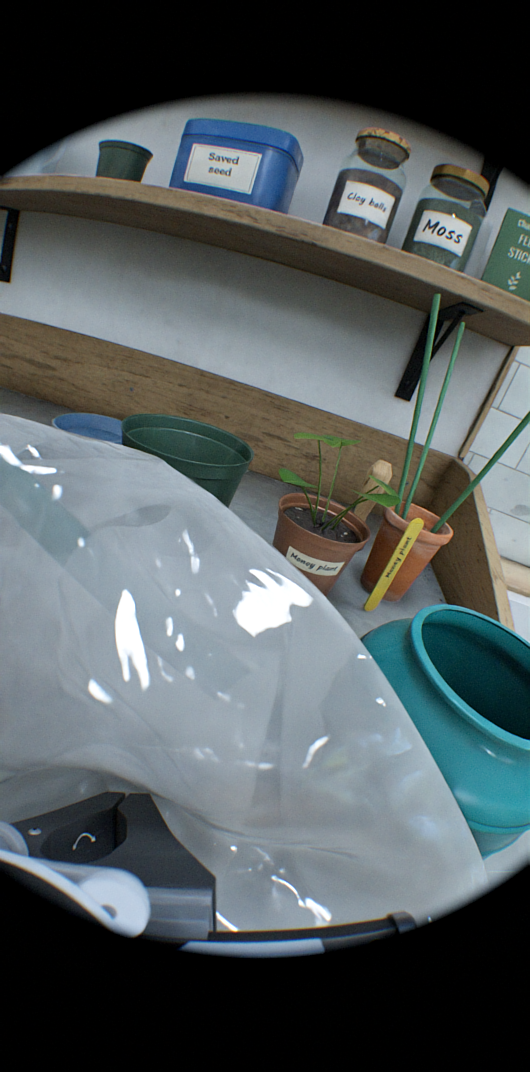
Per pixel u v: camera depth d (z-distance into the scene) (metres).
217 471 0.325
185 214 0.378
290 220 0.354
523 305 0.346
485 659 0.220
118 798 0.144
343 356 0.573
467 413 0.573
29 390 0.665
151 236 0.543
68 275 0.588
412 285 0.388
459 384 0.557
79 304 0.607
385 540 0.397
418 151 0.431
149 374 0.614
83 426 0.597
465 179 0.347
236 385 0.597
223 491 0.349
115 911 0.061
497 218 0.449
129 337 0.618
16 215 0.547
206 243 0.527
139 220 0.471
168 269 0.561
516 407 0.544
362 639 0.203
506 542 0.637
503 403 0.546
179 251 0.547
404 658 0.167
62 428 0.559
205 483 0.329
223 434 0.418
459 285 0.351
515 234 0.380
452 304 0.404
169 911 0.073
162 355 0.621
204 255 0.544
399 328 0.541
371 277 0.421
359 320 0.547
